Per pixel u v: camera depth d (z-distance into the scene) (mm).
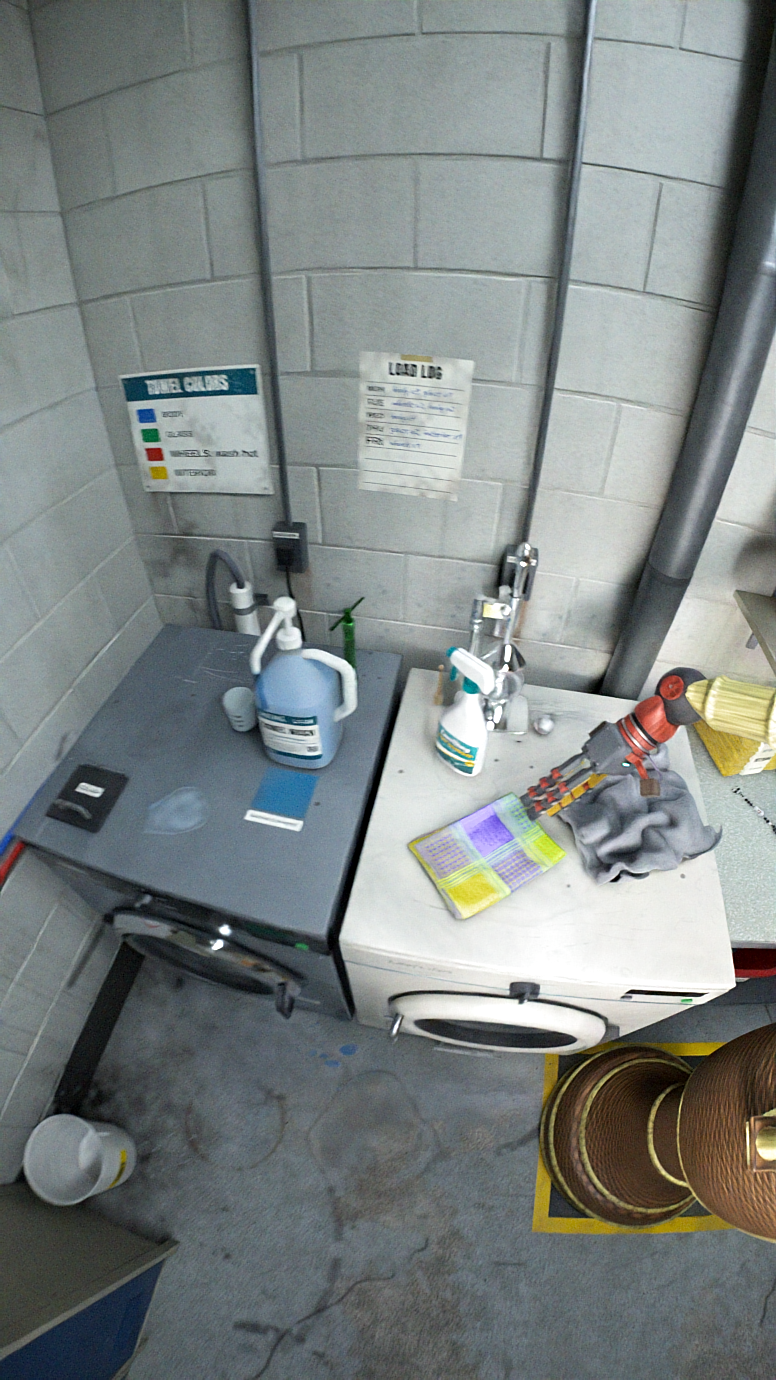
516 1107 1217
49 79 529
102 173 662
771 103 379
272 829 902
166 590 1397
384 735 1130
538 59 462
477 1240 936
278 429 980
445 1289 840
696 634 1120
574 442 900
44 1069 1017
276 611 808
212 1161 1088
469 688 860
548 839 861
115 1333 565
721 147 482
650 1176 824
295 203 688
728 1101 583
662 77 436
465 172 611
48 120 584
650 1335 692
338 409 957
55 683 1066
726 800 1013
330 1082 1288
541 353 801
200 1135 1142
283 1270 874
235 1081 1274
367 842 885
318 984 1067
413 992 972
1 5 396
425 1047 1371
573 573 1098
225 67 523
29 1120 933
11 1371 323
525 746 1047
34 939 1027
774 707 488
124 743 1044
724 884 864
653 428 838
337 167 635
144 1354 671
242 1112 1205
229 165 647
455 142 579
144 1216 944
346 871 885
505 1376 663
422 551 1149
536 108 516
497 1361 692
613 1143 938
